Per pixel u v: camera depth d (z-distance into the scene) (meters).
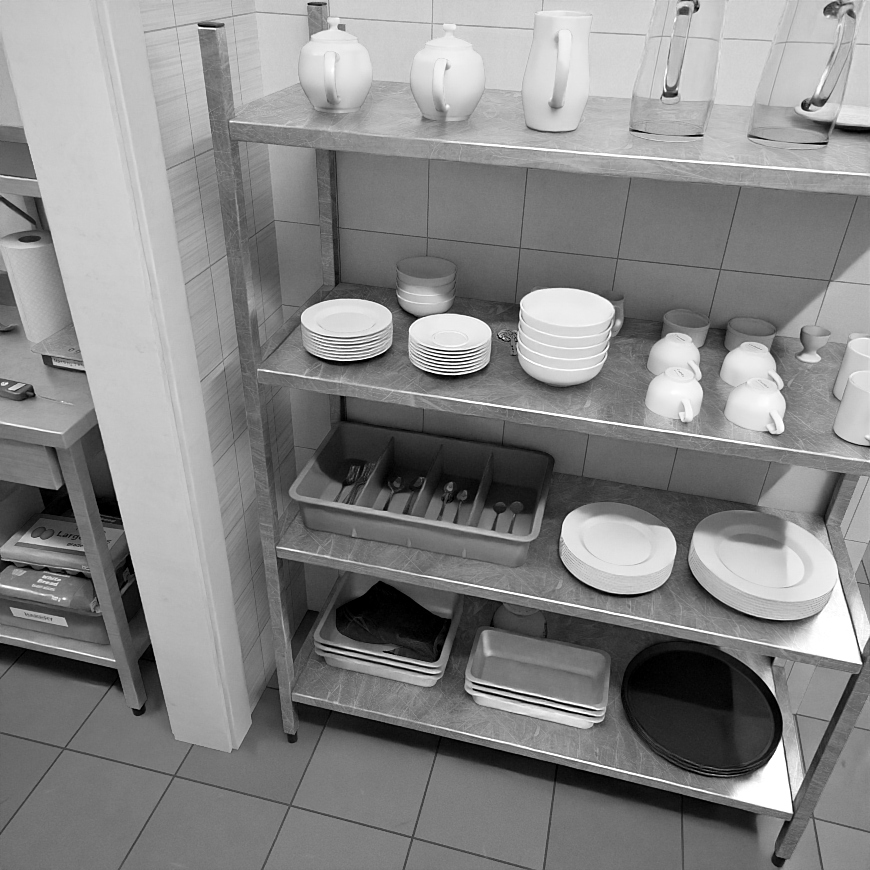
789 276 1.530
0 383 1.653
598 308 1.375
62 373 1.738
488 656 1.938
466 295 1.715
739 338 1.489
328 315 1.482
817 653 1.436
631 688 1.893
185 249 1.397
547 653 1.911
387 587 2.063
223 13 1.405
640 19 1.367
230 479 1.719
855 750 2.036
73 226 1.269
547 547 1.657
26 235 1.800
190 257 1.417
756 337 1.472
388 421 1.945
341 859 1.757
